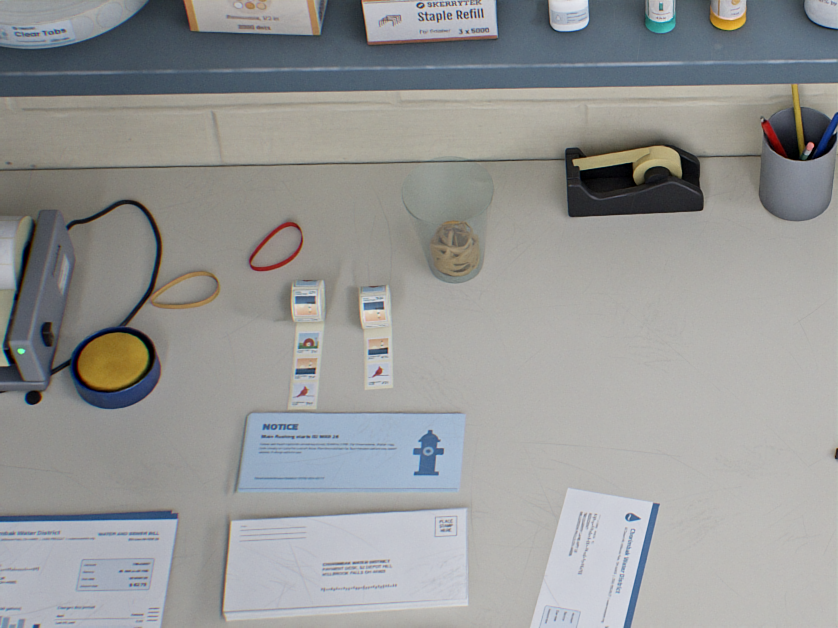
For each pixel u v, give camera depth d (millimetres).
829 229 2190
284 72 1695
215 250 2141
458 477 1959
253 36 1717
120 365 2001
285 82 1705
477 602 1879
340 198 2194
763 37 1738
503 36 1727
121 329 2038
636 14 1751
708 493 1966
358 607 1862
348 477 1954
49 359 2011
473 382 2042
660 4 1709
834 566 1918
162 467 1963
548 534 1930
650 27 1735
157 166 2219
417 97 2157
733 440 2007
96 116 2152
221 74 1693
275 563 1882
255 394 2023
